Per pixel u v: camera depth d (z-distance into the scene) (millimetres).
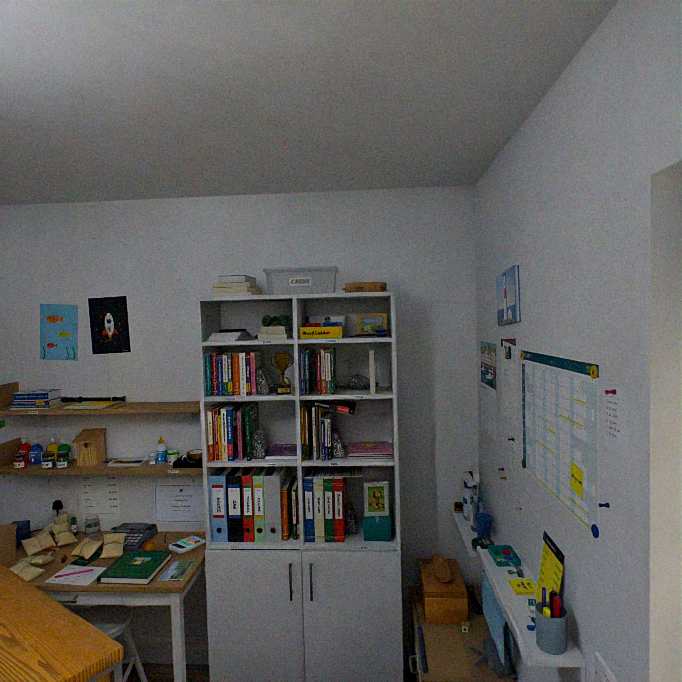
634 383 979
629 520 1011
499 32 1110
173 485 2591
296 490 2314
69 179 2150
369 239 2464
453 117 1582
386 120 1592
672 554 936
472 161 2044
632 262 976
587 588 1222
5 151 1785
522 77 1325
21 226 2580
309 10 1013
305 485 2251
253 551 2233
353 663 2225
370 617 2209
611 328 1068
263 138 1723
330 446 2242
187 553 2334
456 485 2494
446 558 2515
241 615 2249
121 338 2572
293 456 2265
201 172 2098
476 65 1255
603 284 1101
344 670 2229
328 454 2244
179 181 2225
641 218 940
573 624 1315
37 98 1374
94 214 2551
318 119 1570
